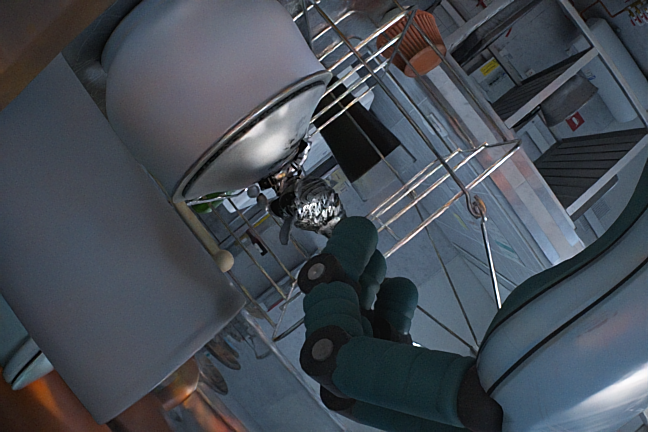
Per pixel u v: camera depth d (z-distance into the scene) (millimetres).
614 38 4007
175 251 164
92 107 173
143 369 148
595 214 4639
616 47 3995
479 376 96
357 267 143
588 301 88
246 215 4027
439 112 1685
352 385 115
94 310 147
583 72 4297
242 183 242
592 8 4217
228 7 211
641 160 4583
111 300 148
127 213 158
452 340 4771
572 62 1955
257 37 214
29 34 114
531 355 89
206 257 177
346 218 149
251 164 232
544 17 4503
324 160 3179
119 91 215
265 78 212
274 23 221
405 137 2756
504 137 393
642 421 1854
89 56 225
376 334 159
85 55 221
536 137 4561
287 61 219
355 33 600
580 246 1685
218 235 4045
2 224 145
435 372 104
